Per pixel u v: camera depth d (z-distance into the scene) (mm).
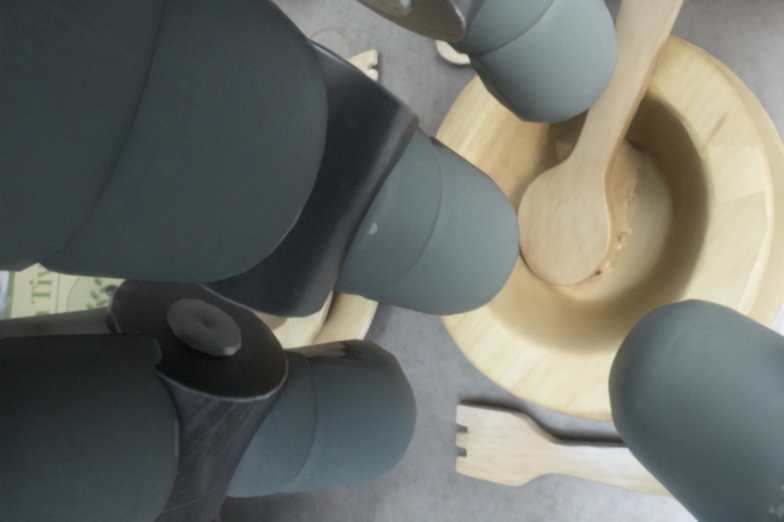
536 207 147
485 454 163
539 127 154
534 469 149
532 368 128
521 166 161
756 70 125
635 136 137
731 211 99
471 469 166
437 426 188
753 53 126
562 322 135
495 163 157
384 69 236
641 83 113
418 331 201
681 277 108
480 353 140
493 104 149
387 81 234
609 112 121
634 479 126
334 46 267
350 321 210
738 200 98
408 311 206
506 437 159
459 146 156
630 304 127
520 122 152
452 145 158
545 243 147
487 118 151
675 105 111
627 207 136
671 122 115
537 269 151
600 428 144
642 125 130
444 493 180
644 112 125
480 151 154
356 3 259
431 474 186
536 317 139
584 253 136
